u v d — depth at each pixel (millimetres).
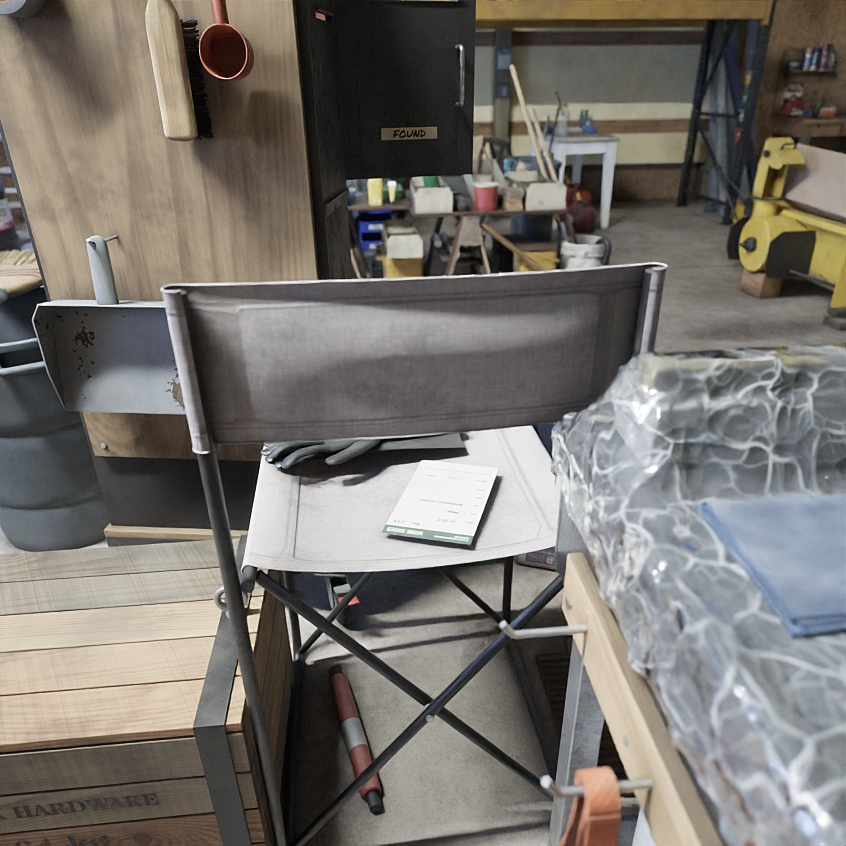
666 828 508
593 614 657
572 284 743
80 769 970
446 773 1360
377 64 1380
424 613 1768
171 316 690
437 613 1767
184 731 957
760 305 4112
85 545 2030
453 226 6416
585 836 535
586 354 784
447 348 745
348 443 1178
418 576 1900
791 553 524
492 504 1097
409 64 1396
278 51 1119
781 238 3932
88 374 1371
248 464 1529
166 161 1215
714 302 4176
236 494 1571
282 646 1383
